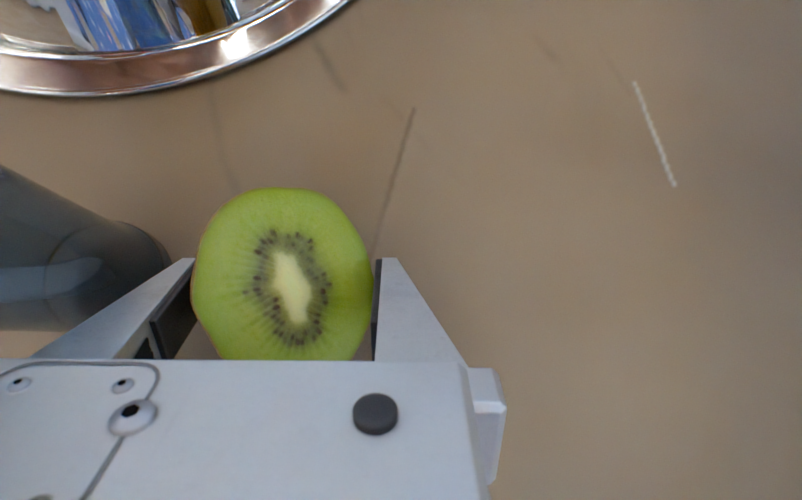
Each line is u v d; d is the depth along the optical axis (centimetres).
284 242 13.0
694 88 18.4
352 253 14.1
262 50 18.0
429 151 17.7
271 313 12.8
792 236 17.2
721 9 19.1
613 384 16.1
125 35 17.4
